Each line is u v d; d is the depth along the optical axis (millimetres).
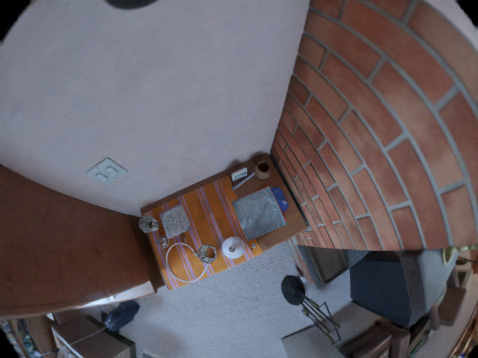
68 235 342
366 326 1145
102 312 1165
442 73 76
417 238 220
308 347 895
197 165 715
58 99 164
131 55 205
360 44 188
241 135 655
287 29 279
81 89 191
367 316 1191
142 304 1274
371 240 385
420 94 137
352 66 241
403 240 263
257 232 792
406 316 528
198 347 1148
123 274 545
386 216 310
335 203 520
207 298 1335
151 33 187
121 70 219
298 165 676
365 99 254
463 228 101
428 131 149
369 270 1075
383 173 286
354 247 489
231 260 752
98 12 90
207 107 439
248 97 470
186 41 237
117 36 154
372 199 345
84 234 425
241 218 812
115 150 394
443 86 86
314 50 301
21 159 160
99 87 218
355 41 193
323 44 270
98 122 285
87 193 465
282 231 794
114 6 97
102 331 973
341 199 479
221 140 626
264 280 1394
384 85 195
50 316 460
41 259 192
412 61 116
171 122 425
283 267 1430
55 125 200
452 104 84
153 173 603
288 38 306
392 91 186
